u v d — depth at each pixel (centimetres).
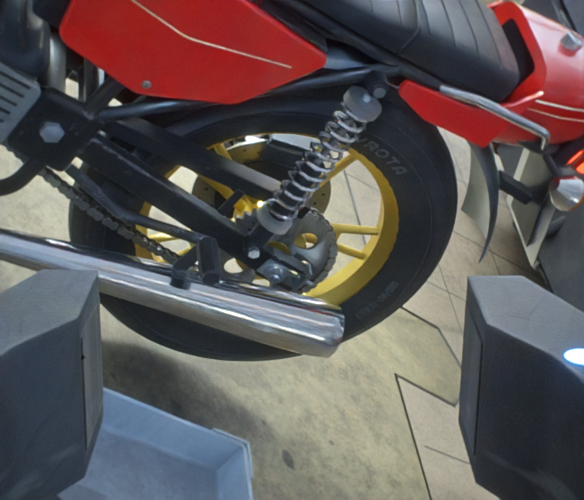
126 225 200.7
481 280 19.1
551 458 16.6
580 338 16.9
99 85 182.0
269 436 238.5
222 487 81.9
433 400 289.5
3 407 16.3
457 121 186.5
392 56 179.4
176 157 188.7
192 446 81.2
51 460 17.5
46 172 189.1
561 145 202.9
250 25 169.2
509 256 375.5
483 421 17.8
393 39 174.3
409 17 175.6
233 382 241.7
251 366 249.1
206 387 234.9
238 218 201.2
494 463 17.8
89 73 182.2
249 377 246.3
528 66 206.6
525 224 218.7
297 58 174.0
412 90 181.3
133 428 79.1
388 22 172.6
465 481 276.3
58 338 17.1
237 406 237.7
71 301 18.0
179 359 234.8
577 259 303.9
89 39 167.5
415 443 271.9
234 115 189.1
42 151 181.0
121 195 197.5
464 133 188.3
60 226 236.0
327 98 190.6
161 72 172.8
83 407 18.0
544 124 191.3
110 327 227.0
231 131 191.8
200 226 196.4
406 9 176.7
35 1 169.0
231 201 196.1
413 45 175.8
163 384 226.9
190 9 166.2
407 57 177.6
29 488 17.2
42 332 16.9
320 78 179.8
